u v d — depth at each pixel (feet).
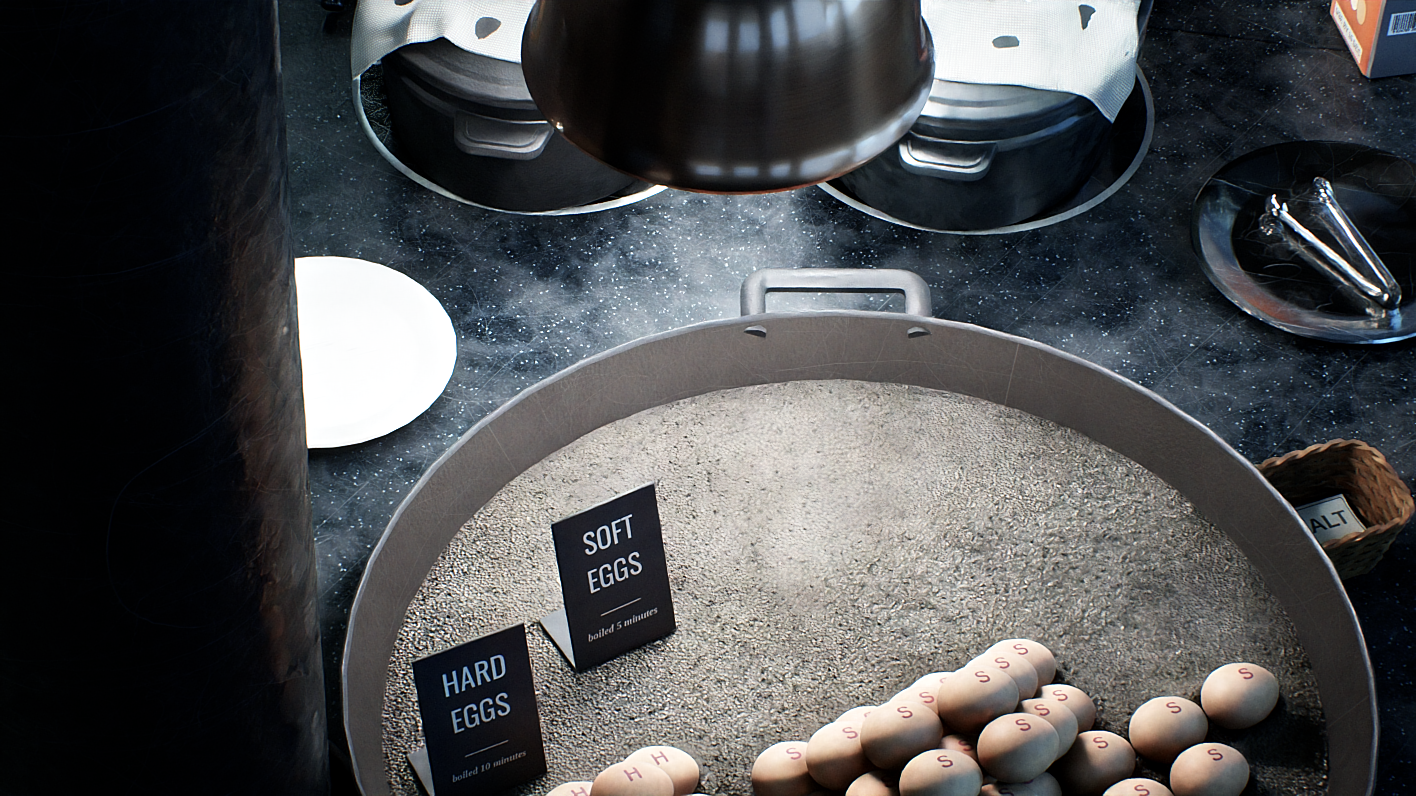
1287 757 8.009
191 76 5.906
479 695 7.735
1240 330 9.182
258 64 6.076
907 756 7.614
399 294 9.115
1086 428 8.672
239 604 6.831
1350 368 9.101
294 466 6.817
